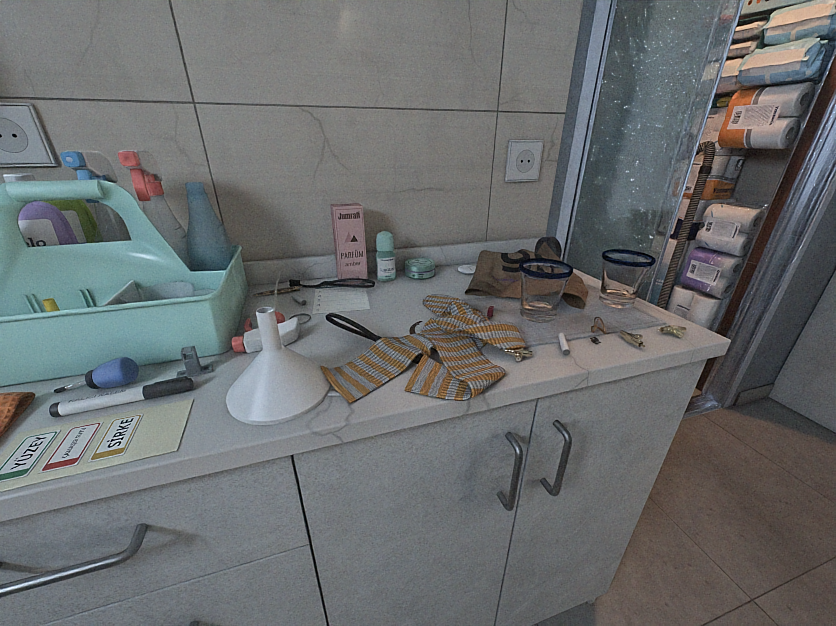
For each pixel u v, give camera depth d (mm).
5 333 426
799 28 1271
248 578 481
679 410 644
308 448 394
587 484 654
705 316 1687
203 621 490
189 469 358
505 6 710
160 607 454
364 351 530
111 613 433
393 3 653
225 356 517
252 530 447
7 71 542
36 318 426
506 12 716
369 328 595
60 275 514
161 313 470
